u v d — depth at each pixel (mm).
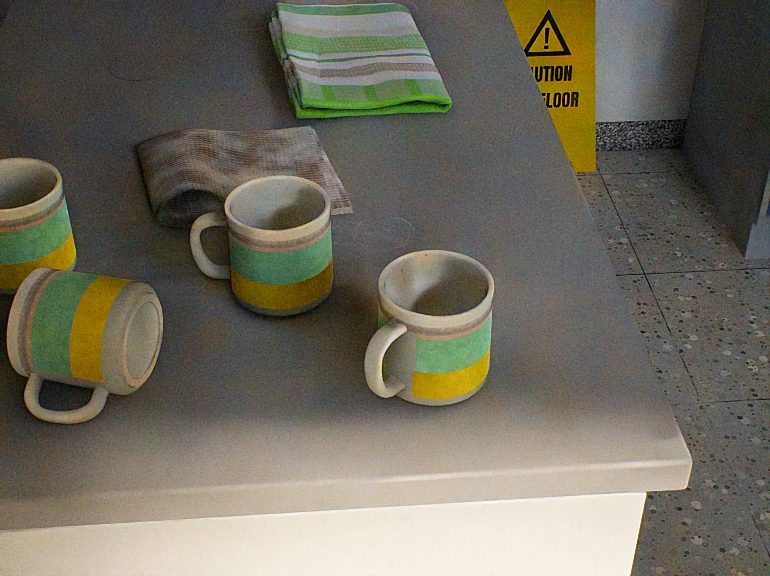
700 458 2087
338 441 837
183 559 839
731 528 1957
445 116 1221
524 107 1238
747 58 2501
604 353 916
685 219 2702
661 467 824
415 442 837
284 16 1339
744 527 1959
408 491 817
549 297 974
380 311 845
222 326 941
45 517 802
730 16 2585
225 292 977
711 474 2056
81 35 1375
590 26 2689
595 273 1001
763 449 2105
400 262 866
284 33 1309
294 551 844
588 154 2839
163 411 861
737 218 2600
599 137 2920
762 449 2105
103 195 1097
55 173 962
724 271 2540
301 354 914
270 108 1234
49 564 830
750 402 2205
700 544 1929
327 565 856
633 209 2735
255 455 826
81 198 1092
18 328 836
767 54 2395
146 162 1118
